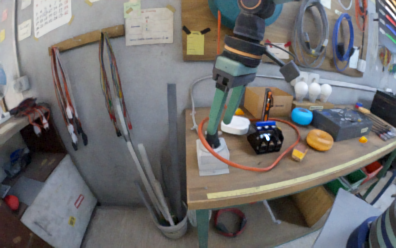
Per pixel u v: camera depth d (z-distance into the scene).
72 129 0.667
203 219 0.348
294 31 0.550
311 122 0.553
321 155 0.376
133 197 1.022
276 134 0.390
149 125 0.759
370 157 0.326
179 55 0.619
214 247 0.666
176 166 0.576
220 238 0.714
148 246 0.797
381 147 0.358
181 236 0.881
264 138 0.394
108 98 0.615
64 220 0.579
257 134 0.396
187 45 0.584
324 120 0.477
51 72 0.548
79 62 0.561
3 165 0.442
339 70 0.658
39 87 0.565
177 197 0.689
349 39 0.563
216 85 0.239
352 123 0.416
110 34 0.519
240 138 0.480
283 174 0.329
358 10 0.457
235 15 0.429
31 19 0.373
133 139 0.788
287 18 0.549
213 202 0.282
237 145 0.446
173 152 0.537
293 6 0.518
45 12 0.387
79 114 0.682
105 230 0.850
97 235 0.796
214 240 0.705
